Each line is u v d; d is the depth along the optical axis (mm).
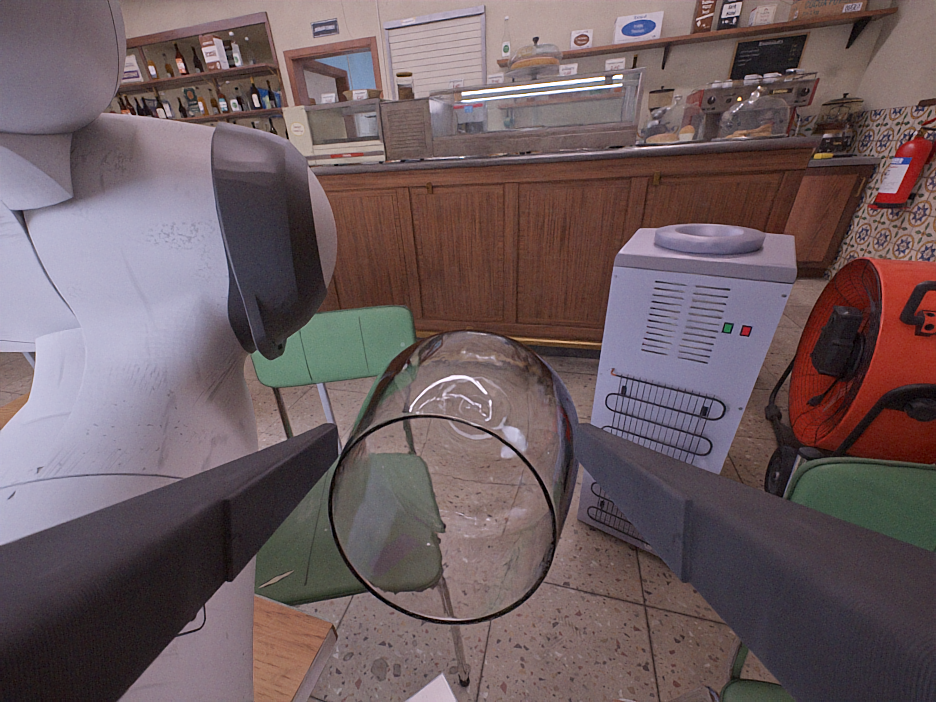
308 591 662
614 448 95
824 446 1208
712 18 2850
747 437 1549
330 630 333
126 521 54
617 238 1826
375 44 3629
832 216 2871
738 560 53
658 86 3233
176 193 154
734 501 61
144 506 59
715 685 858
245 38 3913
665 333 836
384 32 3573
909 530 369
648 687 862
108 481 134
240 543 67
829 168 2739
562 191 1789
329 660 946
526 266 2008
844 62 2878
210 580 60
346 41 3682
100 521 54
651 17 2910
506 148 1783
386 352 864
